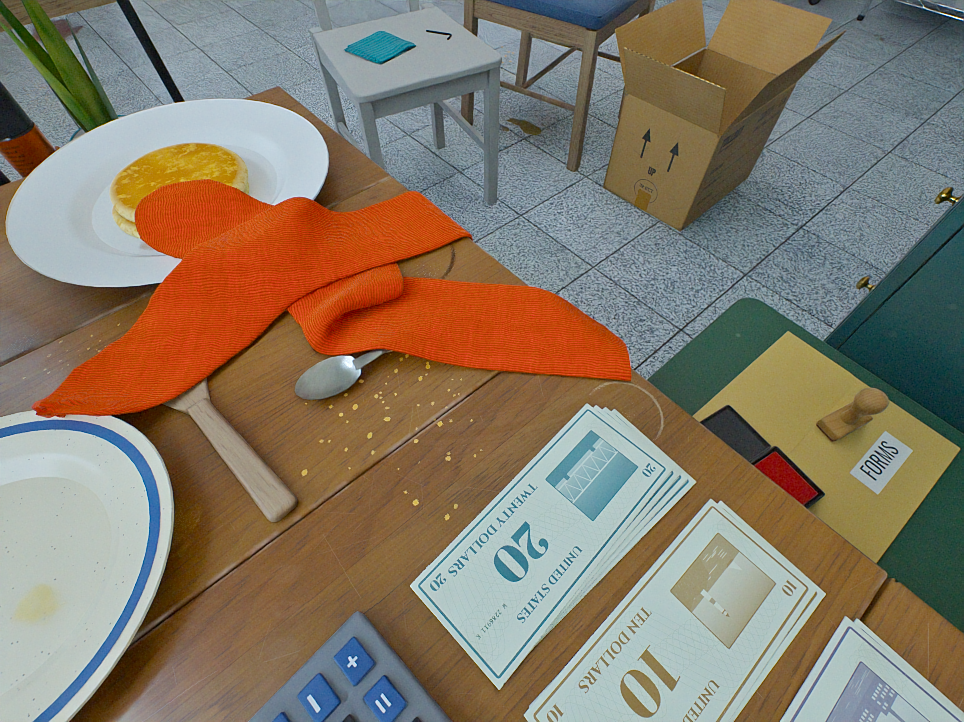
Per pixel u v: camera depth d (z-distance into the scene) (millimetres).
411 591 259
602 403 324
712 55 1537
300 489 291
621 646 242
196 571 265
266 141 480
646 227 1531
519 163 1731
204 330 347
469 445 307
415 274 394
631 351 1255
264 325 357
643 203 1561
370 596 258
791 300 1352
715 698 229
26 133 725
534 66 2147
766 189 1637
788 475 567
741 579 259
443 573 259
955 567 529
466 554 265
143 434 313
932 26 2356
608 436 305
